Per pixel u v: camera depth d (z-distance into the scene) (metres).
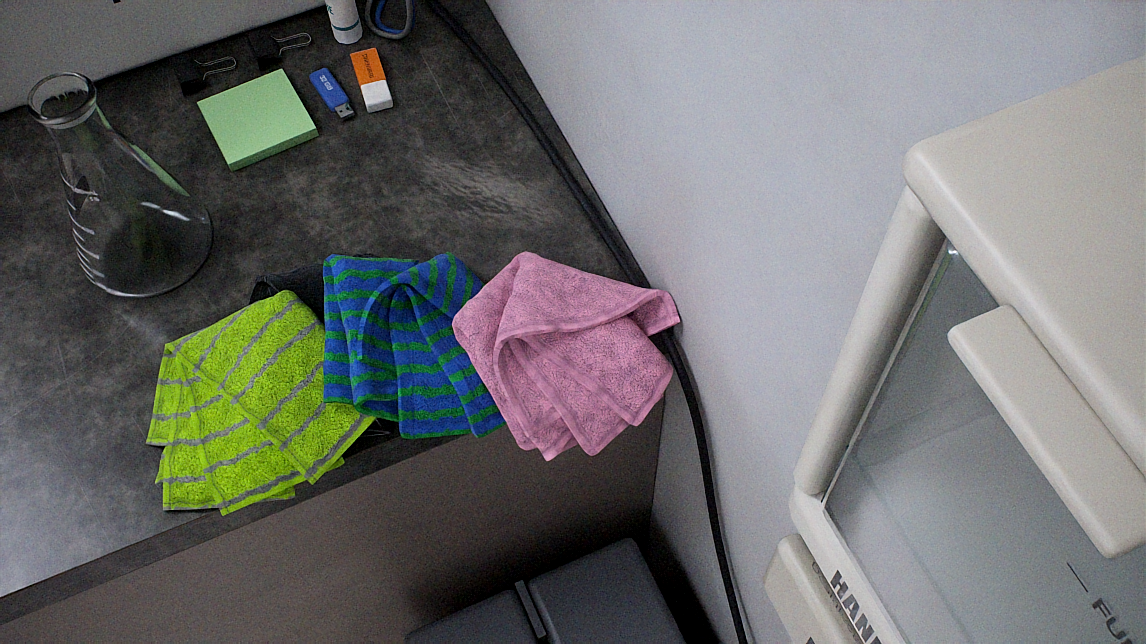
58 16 0.879
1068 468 0.196
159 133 0.921
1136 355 0.203
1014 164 0.225
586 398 0.777
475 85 0.943
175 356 0.781
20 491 0.760
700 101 0.614
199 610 0.869
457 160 0.902
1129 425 0.197
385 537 0.907
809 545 0.387
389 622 1.076
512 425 0.778
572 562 1.021
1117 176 0.223
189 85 0.943
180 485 0.749
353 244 0.861
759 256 0.617
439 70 0.952
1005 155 0.226
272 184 0.892
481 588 1.110
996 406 0.205
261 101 0.924
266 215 0.876
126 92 0.944
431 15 0.986
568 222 0.869
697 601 1.099
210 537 0.779
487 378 0.768
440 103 0.933
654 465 1.037
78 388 0.800
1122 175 0.224
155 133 0.921
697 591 1.082
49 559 0.735
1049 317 0.208
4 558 0.736
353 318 0.749
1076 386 0.204
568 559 1.152
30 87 0.920
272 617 0.942
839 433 0.333
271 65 0.958
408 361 0.754
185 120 0.927
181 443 0.757
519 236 0.863
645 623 0.990
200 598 0.852
